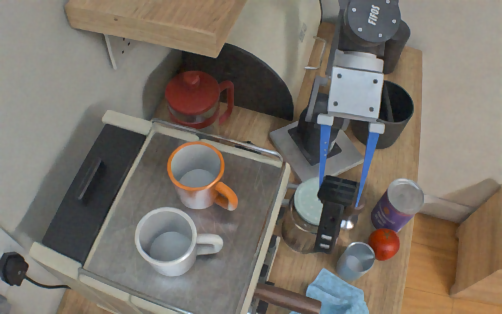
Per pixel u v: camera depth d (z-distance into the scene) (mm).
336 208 484
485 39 992
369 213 804
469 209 1672
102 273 413
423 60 1141
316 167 841
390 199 704
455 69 1121
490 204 1461
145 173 485
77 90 581
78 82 577
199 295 408
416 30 1064
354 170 859
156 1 477
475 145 1350
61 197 612
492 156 1362
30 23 424
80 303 673
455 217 1746
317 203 643
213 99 712
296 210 643
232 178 487
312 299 530
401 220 712
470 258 1495
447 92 1206
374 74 465
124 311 524
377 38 396
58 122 553
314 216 630
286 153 857
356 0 393
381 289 716
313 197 649
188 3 476
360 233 779
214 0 481
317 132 788
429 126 1359
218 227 452
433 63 1136
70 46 526
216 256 433
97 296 486
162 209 400
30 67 452
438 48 1085
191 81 689
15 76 427
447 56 1095
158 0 478
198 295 408
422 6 994
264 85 851
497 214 1373
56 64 507
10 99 430
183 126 499
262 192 479
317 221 626
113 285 387
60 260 418
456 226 1771
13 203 484
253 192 478
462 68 1108
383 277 729
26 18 413
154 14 462
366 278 728
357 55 458
